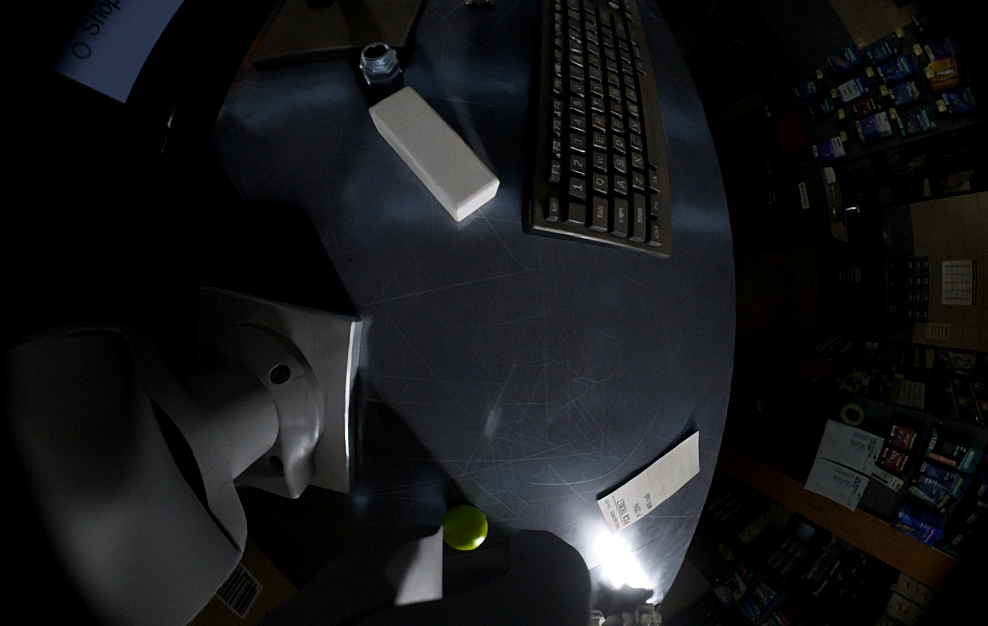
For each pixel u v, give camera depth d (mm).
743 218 1168
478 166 132
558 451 181
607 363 185
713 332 212
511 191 162
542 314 171
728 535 1228
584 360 180
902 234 1122
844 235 742
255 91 110
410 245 150
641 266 187
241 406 80
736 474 1287
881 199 1295
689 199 198
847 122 512
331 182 135
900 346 760
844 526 487
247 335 104
